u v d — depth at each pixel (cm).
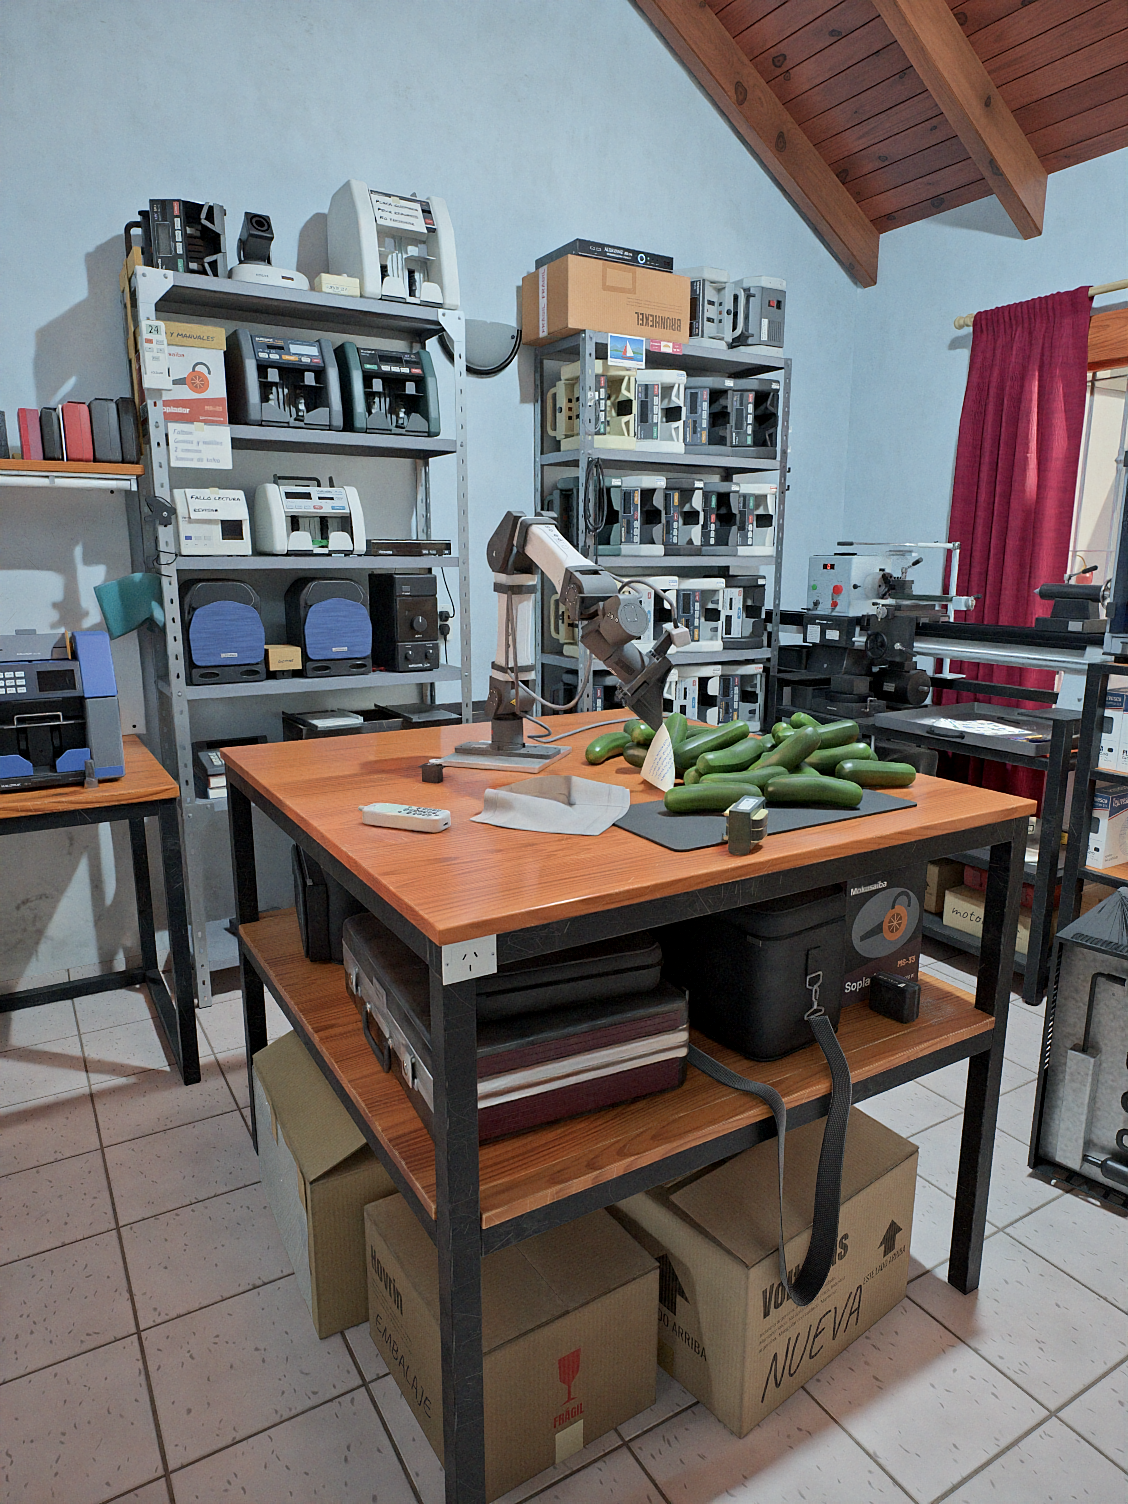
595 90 325.1
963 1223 169.6
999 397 341.5
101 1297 170.5
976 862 292.0
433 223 277.7
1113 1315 166.7
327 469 302.0
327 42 279.8
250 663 272.2
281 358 263.1
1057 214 325.5
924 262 371.8
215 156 270.3
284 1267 177.7
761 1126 134.2
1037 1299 170.3
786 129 355.5
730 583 358.7
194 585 260.8
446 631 327.5
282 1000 171.9
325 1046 149.5
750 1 320.5
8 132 245.3
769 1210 147.3
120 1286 173.1
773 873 126.3
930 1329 163.7
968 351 359.7
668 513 338.2
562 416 325.1
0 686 211.4
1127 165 304.8
